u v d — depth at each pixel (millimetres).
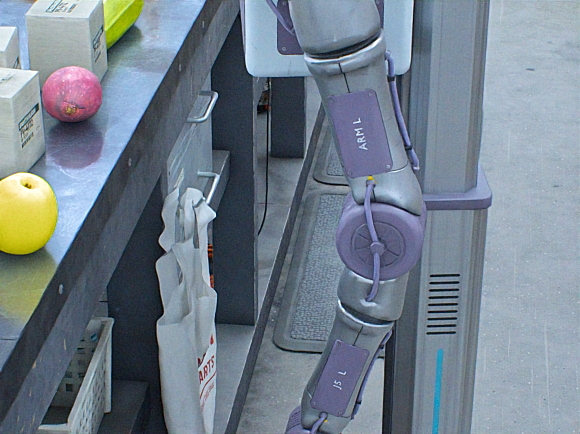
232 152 2941
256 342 3161
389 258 1641
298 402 3047
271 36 1666
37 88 1730
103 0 2102
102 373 2089
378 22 1544
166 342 2072
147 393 2205
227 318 3127
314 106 4158
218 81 2873
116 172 1756
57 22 1896
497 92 4502
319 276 3483
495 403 3051
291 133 3825
